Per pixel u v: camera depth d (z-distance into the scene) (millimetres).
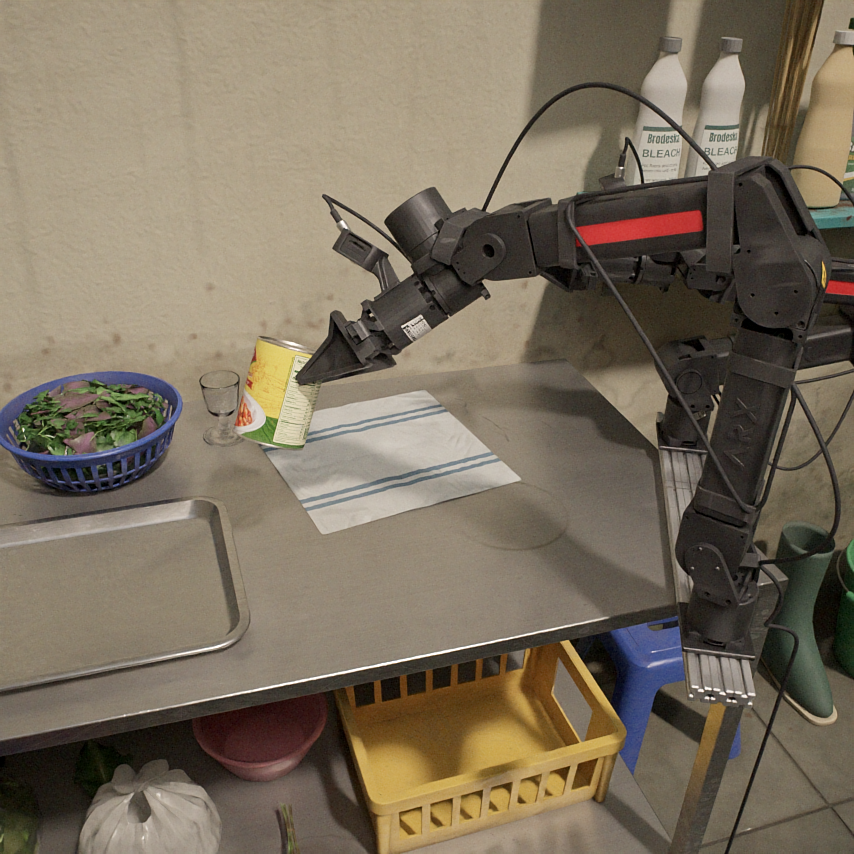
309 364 844
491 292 1391
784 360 686
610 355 1522
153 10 1056
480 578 960
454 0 1156
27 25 1024
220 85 1122
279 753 1415
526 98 1252
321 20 1120
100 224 1161
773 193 638
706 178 641
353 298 1325
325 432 1229
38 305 1188
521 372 1416
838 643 1892
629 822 1320
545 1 1192
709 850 1496
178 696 800
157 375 1290
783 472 1804
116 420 1092
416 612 910
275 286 1278
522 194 1324
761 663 1895
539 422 1272
